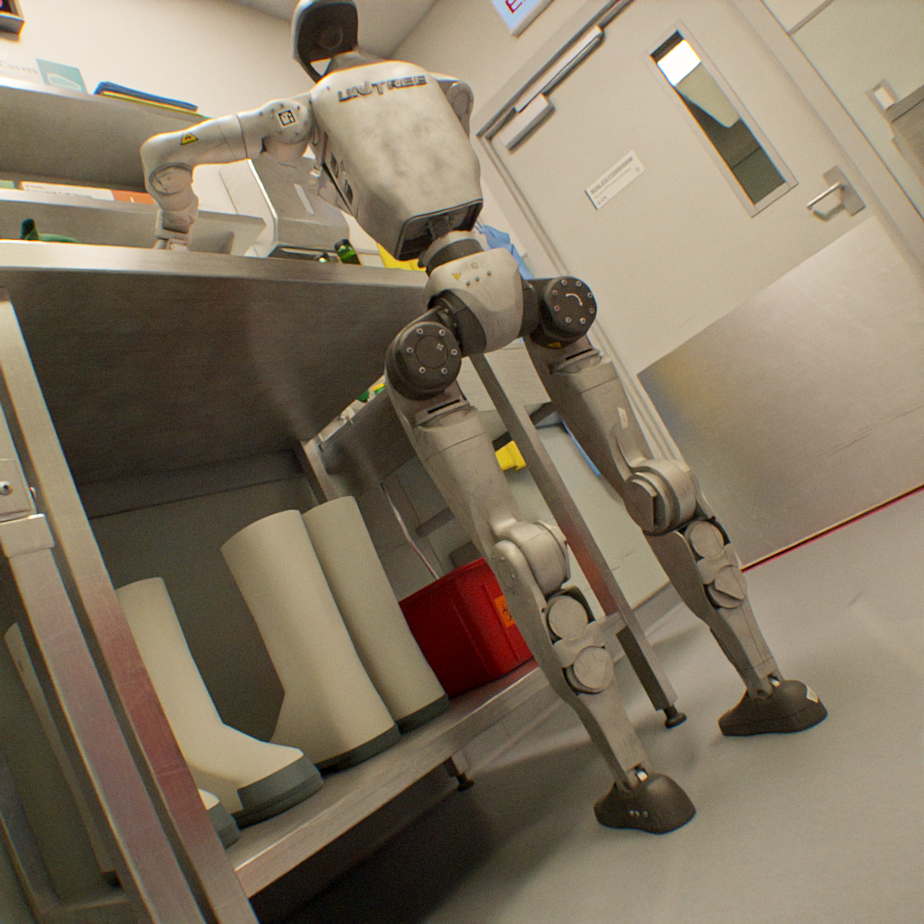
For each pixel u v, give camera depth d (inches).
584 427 42.65
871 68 86.09
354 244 94.32
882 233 90.86
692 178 104.71
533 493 94.97
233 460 63.83
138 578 53.57
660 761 43.32
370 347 55.51
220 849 25.14
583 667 35.10
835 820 25.73
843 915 20.01
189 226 47.44
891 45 84.18
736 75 98.53
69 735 16.01
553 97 115.78
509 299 39.76
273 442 64.53
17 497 17.29
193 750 37.42
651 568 106.78
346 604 43.84
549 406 75.75
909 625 42.81
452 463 38.37
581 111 113.32
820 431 99.35
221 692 53.82
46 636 16.39
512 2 112.70
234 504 62.75
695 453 110.66
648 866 30.23
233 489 63.22
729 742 40.27
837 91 89.01
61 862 41.10
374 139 40.52
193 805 25.28
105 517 53.99
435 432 38.54
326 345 51.43
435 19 123.92
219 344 43.87
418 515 78.03
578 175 115.36
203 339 42.39
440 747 34.41
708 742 42.16
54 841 41.42
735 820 30.26
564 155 116.25
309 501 68.72
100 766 15.85
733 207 101.90
